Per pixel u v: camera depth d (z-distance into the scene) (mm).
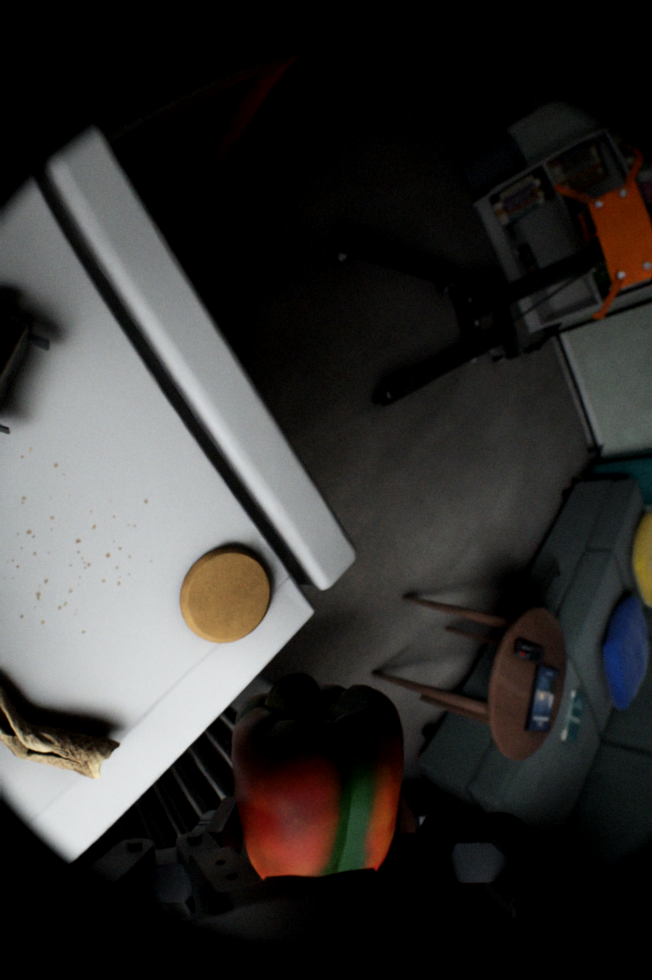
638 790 1409
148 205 715
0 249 181
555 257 2205
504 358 1961
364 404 1462
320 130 1420
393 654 1470
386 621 1459
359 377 1455
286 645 1201
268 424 286
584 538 1980
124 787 206
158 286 242
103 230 222
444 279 1616
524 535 2113
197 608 235
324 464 1333
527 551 2123
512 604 1866
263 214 1243
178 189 1065
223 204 1155
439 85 2025
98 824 194
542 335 2443
